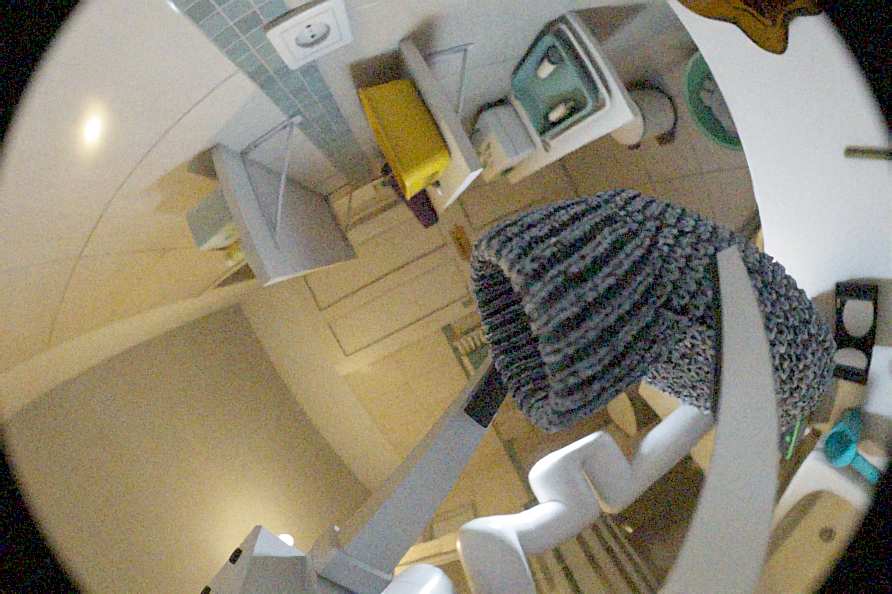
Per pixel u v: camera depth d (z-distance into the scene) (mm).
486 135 698
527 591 232
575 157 1637
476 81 507
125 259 309
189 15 82
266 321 1871
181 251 483
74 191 105
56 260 124
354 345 1846
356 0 181
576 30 313
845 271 75
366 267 1785
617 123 379
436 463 74
